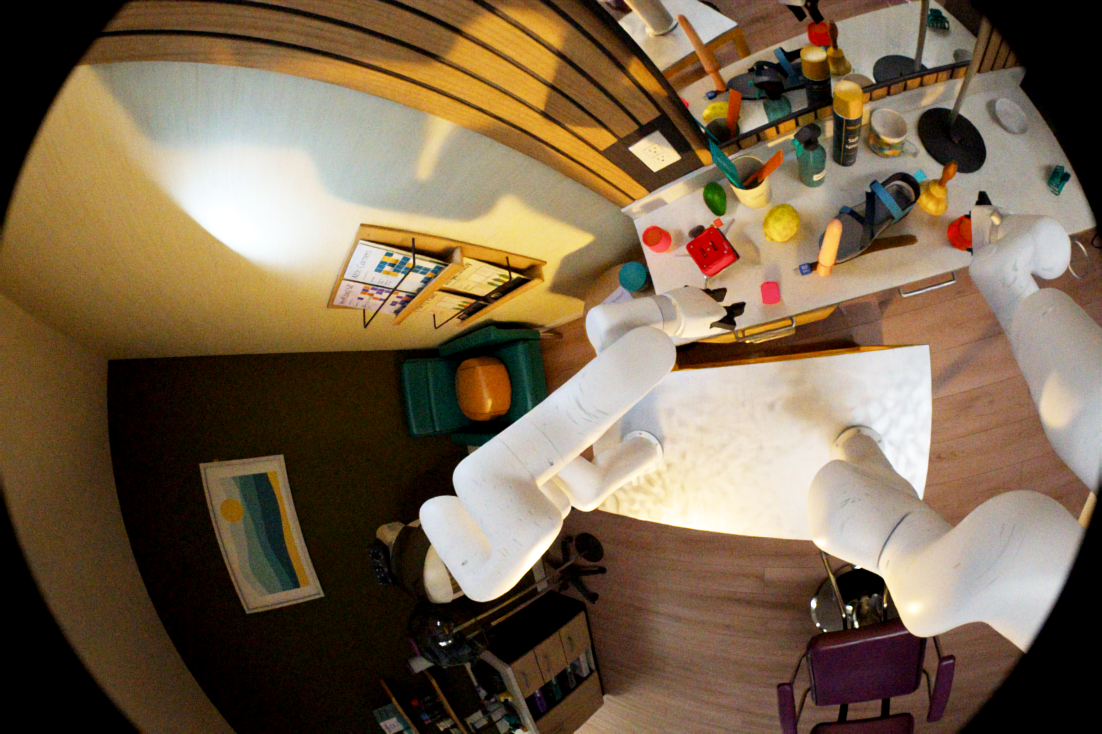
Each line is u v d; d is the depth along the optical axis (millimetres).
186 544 742
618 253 1110
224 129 235
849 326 950
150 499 664
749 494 602
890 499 173
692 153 549
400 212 635
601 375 354
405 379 1810
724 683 1152
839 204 443
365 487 1598
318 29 164
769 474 572
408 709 1145
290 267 696
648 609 1622
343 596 1269
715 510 658
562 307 1722
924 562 81
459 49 265
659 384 769
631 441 756
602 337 447
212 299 665
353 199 538
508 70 317
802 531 502
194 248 432
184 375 964
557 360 2124
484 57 287
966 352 553
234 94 193
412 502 1780
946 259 287
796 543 1066
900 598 89
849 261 450
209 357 1089
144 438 722
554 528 301
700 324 475
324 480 1437
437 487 1931
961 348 571
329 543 1338
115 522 427
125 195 187
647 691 1543
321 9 140
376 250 716
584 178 613
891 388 389
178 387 928
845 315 959
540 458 344
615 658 1784
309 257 686
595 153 533
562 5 218
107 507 405
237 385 1192
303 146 353
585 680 1697
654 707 1472
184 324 715
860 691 362
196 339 869
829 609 841
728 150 526
